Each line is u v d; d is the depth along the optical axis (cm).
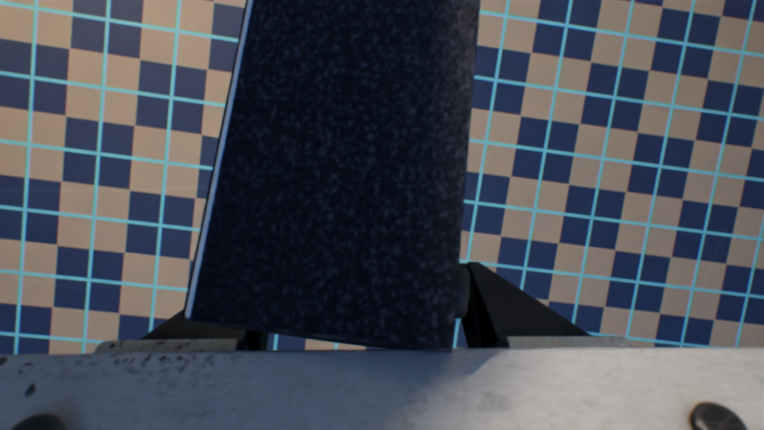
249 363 7.2
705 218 60.8
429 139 7.8
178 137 55.2
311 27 8.5
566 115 58.1
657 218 60.4
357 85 8.2
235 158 8.1
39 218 55.1
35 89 53.6
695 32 58.0
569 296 60.7
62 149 54.5
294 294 7.4
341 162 7.9
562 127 58.2
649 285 61.3
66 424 6.4
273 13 8.7
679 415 6.9
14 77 53.3
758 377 7.5
